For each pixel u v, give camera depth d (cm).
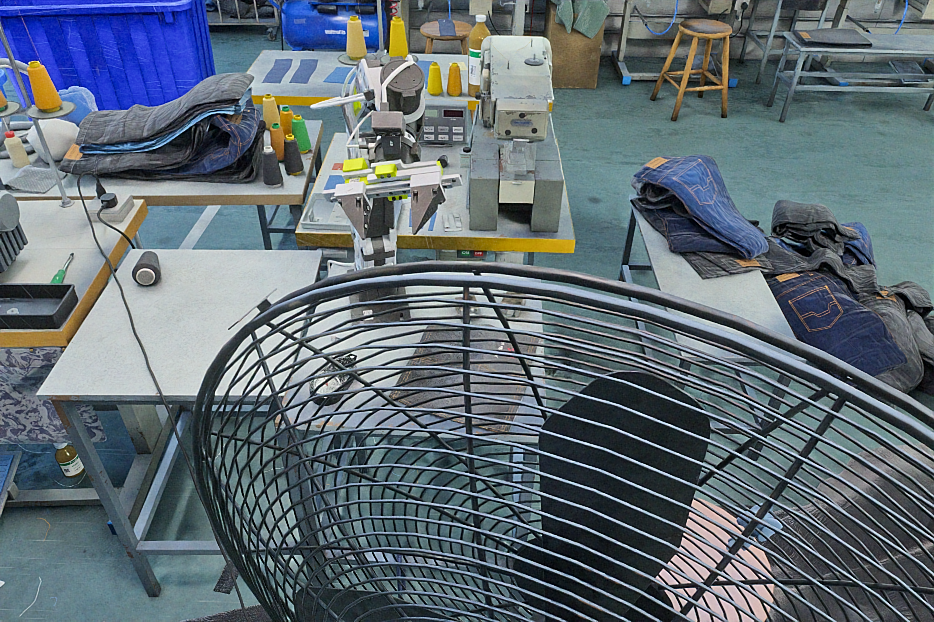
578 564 41.4
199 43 359.0
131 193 193.8
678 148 393.7
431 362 141.5
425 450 44.2
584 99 447.8
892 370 235.0
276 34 540.4
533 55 171.8
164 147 199.5
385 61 195.9
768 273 264.3
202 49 370.6
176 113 191.3
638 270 299.4
